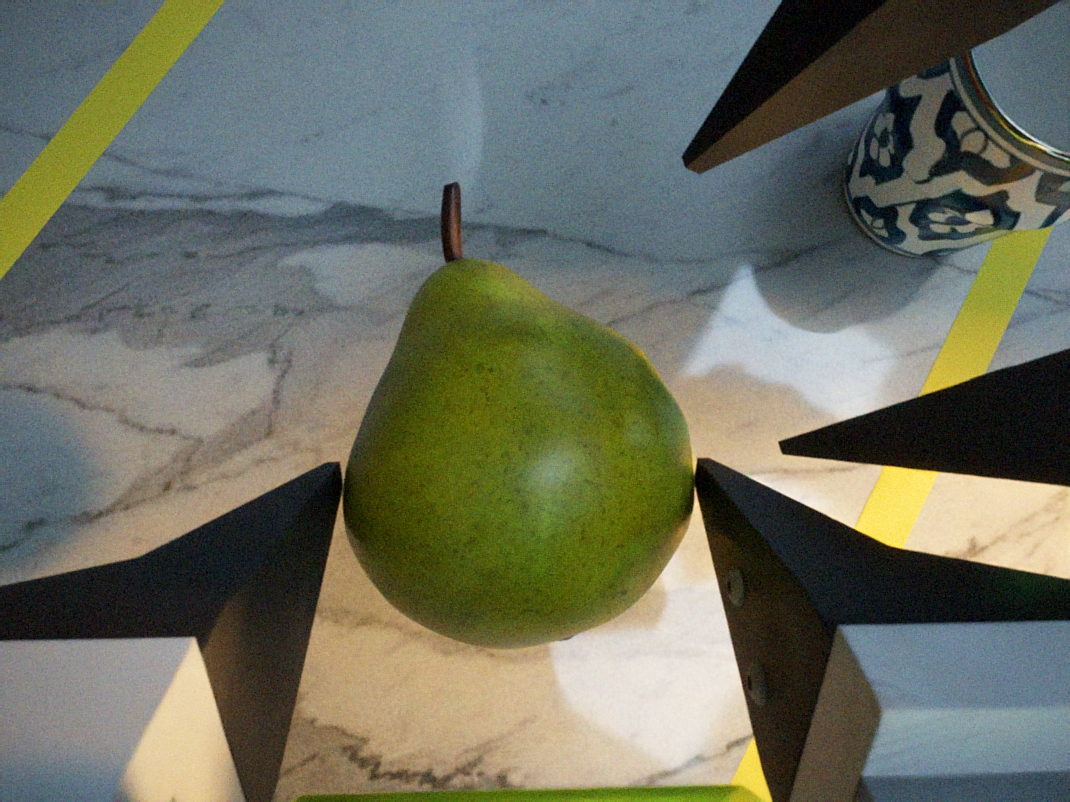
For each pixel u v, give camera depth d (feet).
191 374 0.817
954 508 0.841
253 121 0.879
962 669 0.240
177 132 0.870
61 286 0.826
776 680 0.318
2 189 0.844
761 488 0.400
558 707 0.774
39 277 0.827
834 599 0.280
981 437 0.318
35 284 0.825
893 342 0.875
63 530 0.777
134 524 0.782
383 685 0.767
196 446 0.802
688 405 0.845
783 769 0.310
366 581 0.786
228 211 0.855
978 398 0.317
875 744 0.233
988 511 0.843
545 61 0.918
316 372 0.826
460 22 0.921
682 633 0.796
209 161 0.866
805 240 0.893
